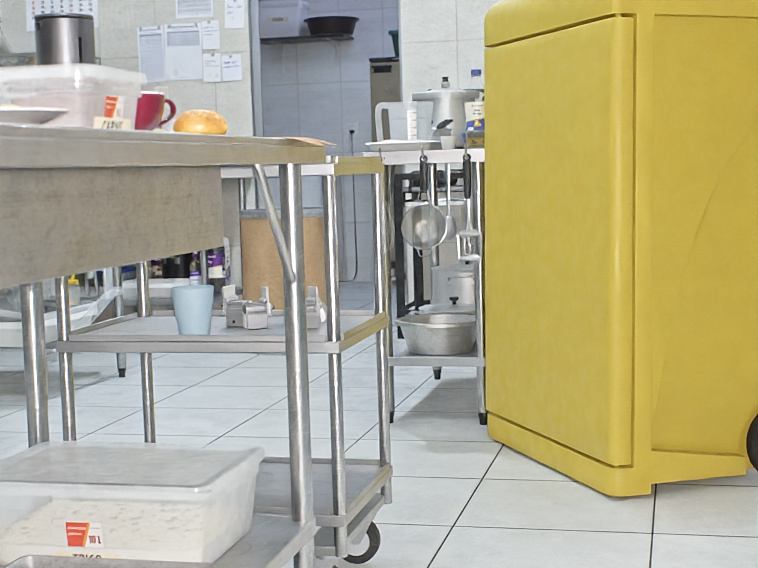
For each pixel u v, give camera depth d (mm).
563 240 3310
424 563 2673
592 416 3190
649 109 3056
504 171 3659
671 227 3117
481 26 6451
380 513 3071
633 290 3090
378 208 2636
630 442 3111
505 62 3624
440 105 4685
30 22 7010
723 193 3175
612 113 3041
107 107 1502
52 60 1793
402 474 3454
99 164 1349
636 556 2678
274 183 7297
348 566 2669
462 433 3959
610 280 3078
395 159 4016
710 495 3144
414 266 6573
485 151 3788
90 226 1536
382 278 2651
